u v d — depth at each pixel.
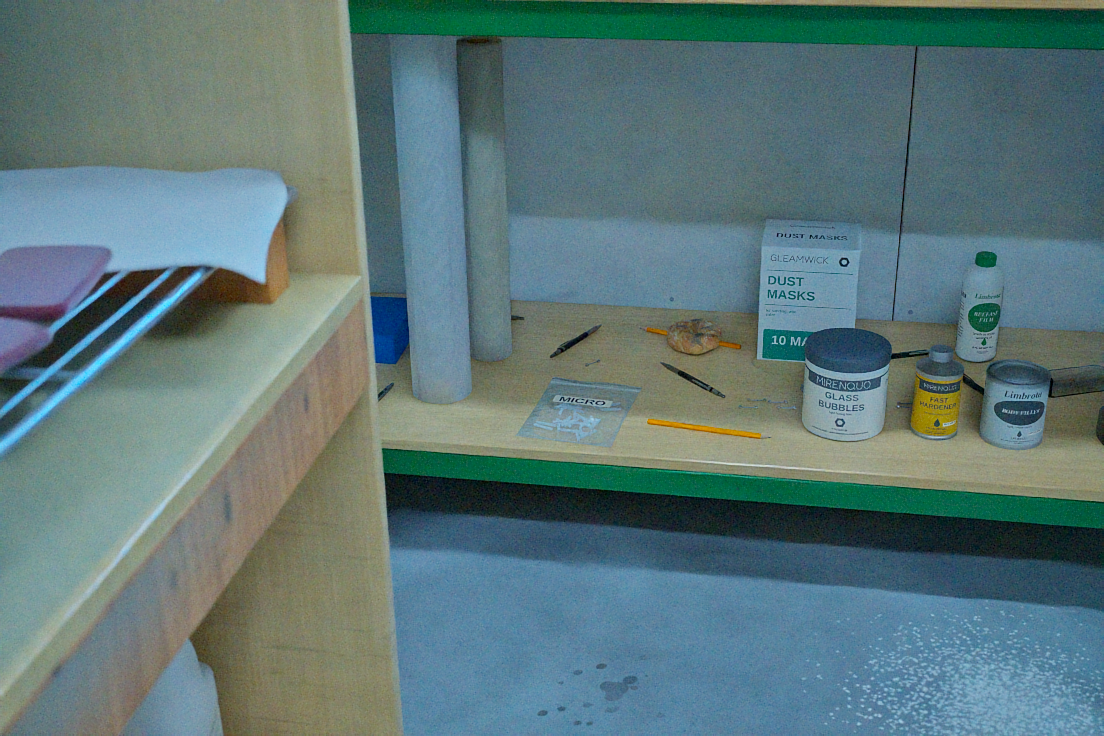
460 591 2.026
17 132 1.172
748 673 1.843
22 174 1.155
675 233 2.434
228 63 1.114
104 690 0.773
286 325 1.075
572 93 2.367
